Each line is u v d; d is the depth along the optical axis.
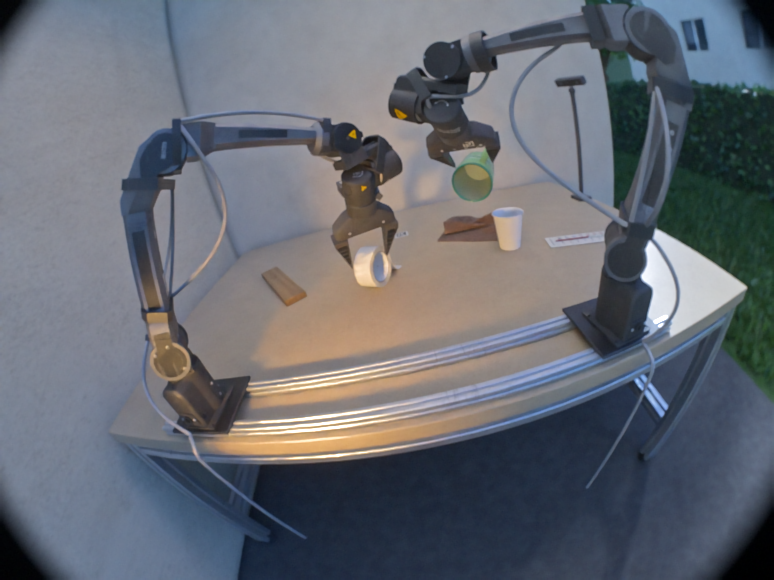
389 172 0.505
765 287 0.828
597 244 0.637
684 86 0.162
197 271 0.407
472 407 0.367
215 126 0.333
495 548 0.615
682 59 0.146
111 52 0.527
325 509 0.862
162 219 0.864
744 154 1.758
